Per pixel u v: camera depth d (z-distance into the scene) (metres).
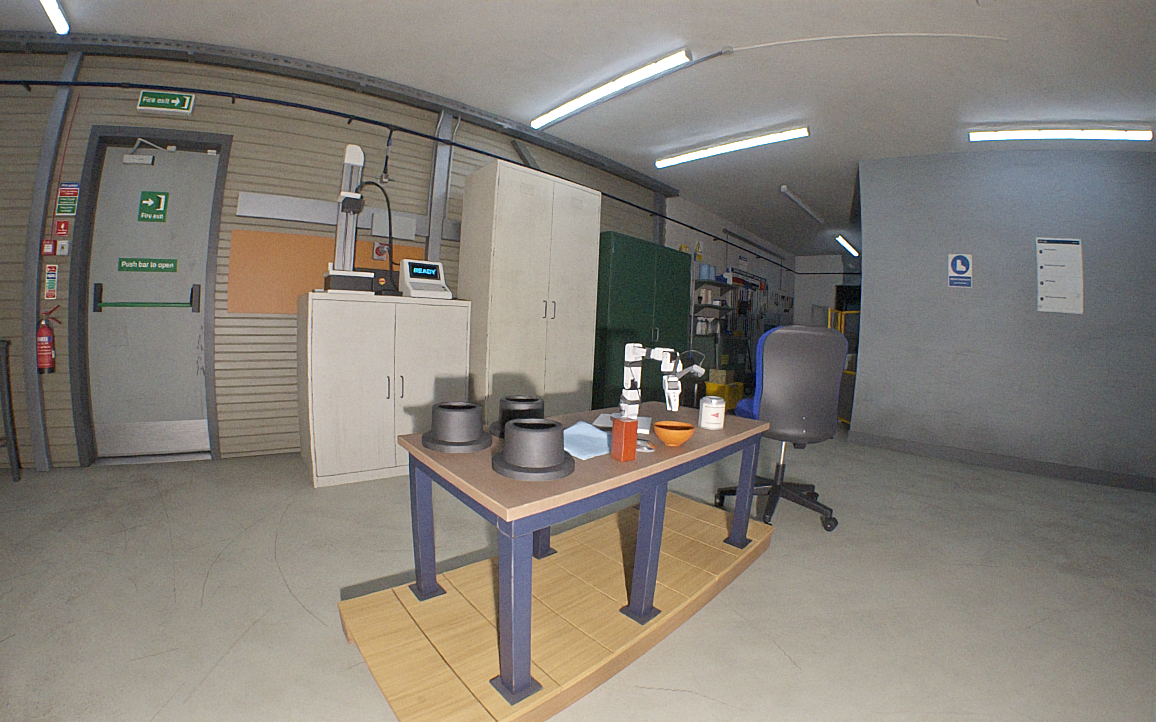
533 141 3.508
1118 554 0.923
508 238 2.821
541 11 1.898
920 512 1.879
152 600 0.870
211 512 1.535
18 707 0.286
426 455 0.971
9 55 0.828
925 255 2.906
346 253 2.315
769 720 0.772
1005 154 2.244
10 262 1.148
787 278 7.845
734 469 2.774
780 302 7.587
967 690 0.671
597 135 3.527
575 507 0.854
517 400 1.295
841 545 1.637
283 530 1.537
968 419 2.653
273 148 2.249
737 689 0.894
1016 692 0.582
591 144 3.734
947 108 2.046
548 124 3.346
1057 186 1.934
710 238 5.722
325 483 2.068
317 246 2.536
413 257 3.013
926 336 2.937
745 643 1.079
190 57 1.638
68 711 0.367
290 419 2.531
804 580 1.395
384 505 1.944
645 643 1.052
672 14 1.850
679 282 4.186
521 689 0.793
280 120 2.243
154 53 1.483
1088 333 1.847
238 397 2.279
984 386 2.554
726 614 1.233
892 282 3.148
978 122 2.048
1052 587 0.937
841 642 1.017
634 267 3.706
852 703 0.767
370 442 2.235
